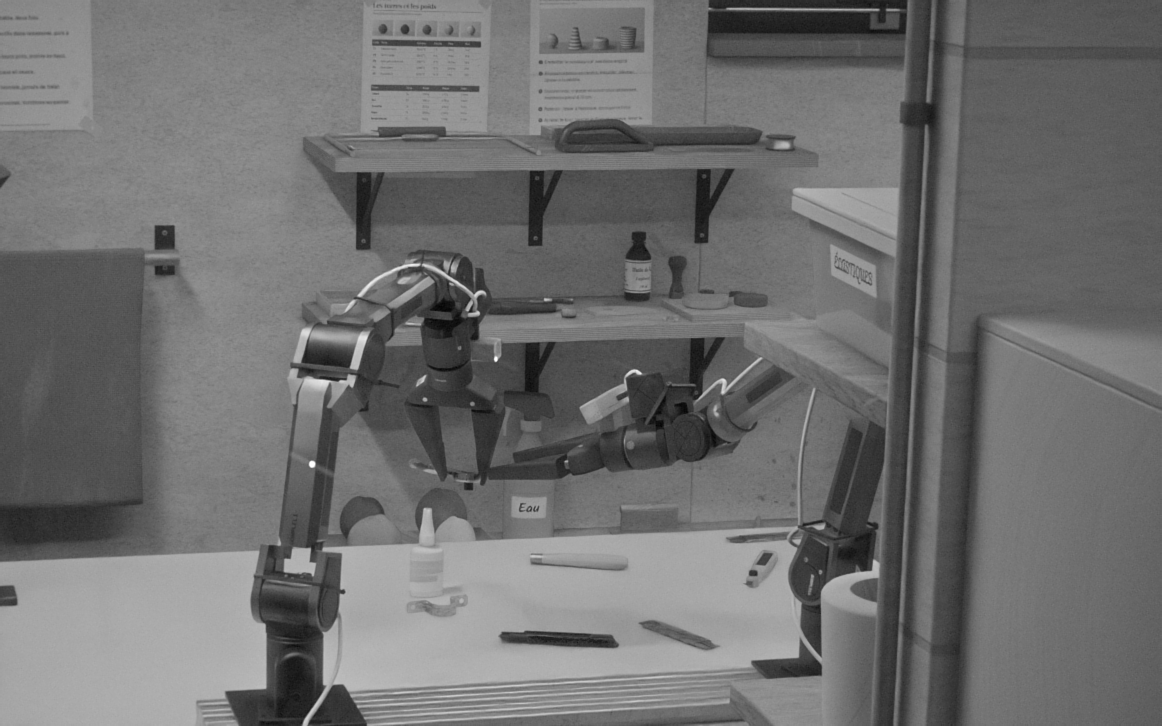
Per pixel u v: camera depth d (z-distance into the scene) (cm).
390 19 439.7
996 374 177.8
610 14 449.7
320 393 303.4
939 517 182.7
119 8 427.6
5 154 427.3
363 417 451.9
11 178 428.3
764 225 464.7
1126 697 161.8
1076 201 180.7
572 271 456.9
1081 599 167.0
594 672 337.3
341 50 438.6
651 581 377.7
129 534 444.9
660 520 466.0
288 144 439.3
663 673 324.5
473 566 382.7
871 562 321.7
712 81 457.0
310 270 444.5
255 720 302.1
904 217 182.3
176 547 447.6
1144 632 159.4
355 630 351.6
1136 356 167.1
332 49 438.2
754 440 472.2
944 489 182.2
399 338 422.6
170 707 319.9
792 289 468.5
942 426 181.6
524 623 356.7
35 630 347.9
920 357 184.7
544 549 392.5
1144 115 180.8
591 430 463.5
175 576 373.7
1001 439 177.4
